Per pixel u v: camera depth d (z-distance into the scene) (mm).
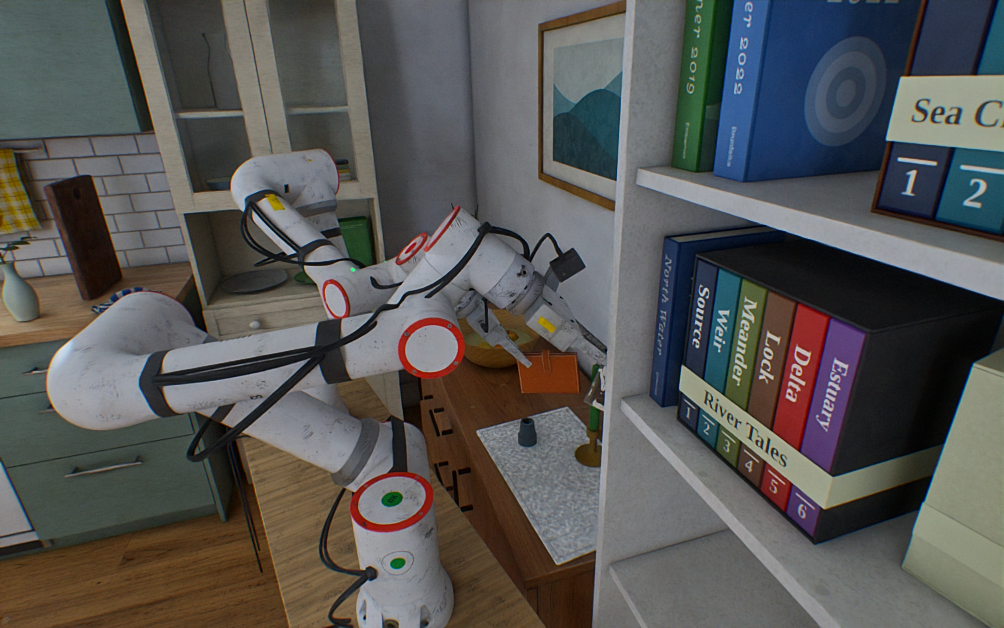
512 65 1850
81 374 595
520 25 1728
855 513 490
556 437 1289
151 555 2005
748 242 639
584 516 1055
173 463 1991
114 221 2173
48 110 1715
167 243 2258
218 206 1900
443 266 722
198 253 2012
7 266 1695
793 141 506
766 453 528
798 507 501
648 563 835
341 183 1997
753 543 501
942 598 436
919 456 488
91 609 1802
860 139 528
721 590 788
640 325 687
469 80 2387
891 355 423
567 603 985
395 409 2409
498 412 1400
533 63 1668
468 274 732
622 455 761
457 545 952
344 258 1009
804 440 482
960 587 424
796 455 492
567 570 953
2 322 1751
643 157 603
